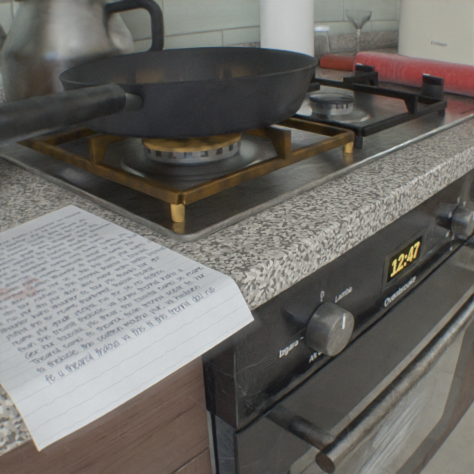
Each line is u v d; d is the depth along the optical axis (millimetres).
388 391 472
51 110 262
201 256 347
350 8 1345
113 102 328
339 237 393
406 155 532
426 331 652
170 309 292
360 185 455
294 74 412
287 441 459
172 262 340
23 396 229
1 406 222
